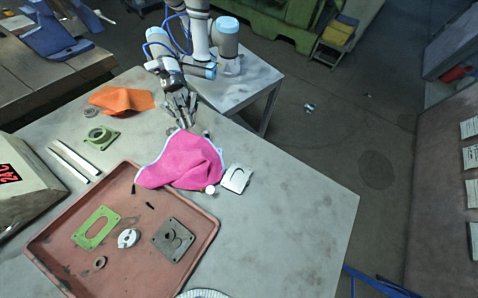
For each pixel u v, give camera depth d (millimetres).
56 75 541
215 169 456
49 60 572
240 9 2265
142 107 564
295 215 441
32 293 320
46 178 383
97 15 631
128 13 2347
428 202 1200
